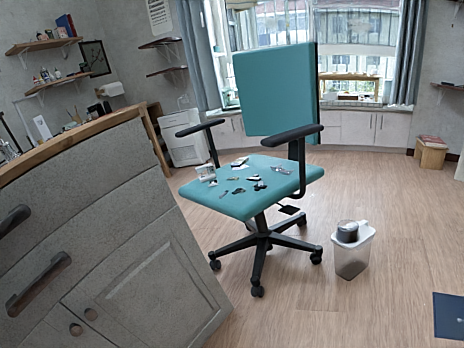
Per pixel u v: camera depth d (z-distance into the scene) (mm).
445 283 1086
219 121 809
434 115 1805
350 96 1787
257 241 1050
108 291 456
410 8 1036
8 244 220
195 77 1416
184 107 1698
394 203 1514
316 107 694
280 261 1143
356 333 912
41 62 626
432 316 969
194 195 760
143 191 454
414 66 1406
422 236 1302
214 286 811
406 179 1769
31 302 284
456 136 1939
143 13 922
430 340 900
